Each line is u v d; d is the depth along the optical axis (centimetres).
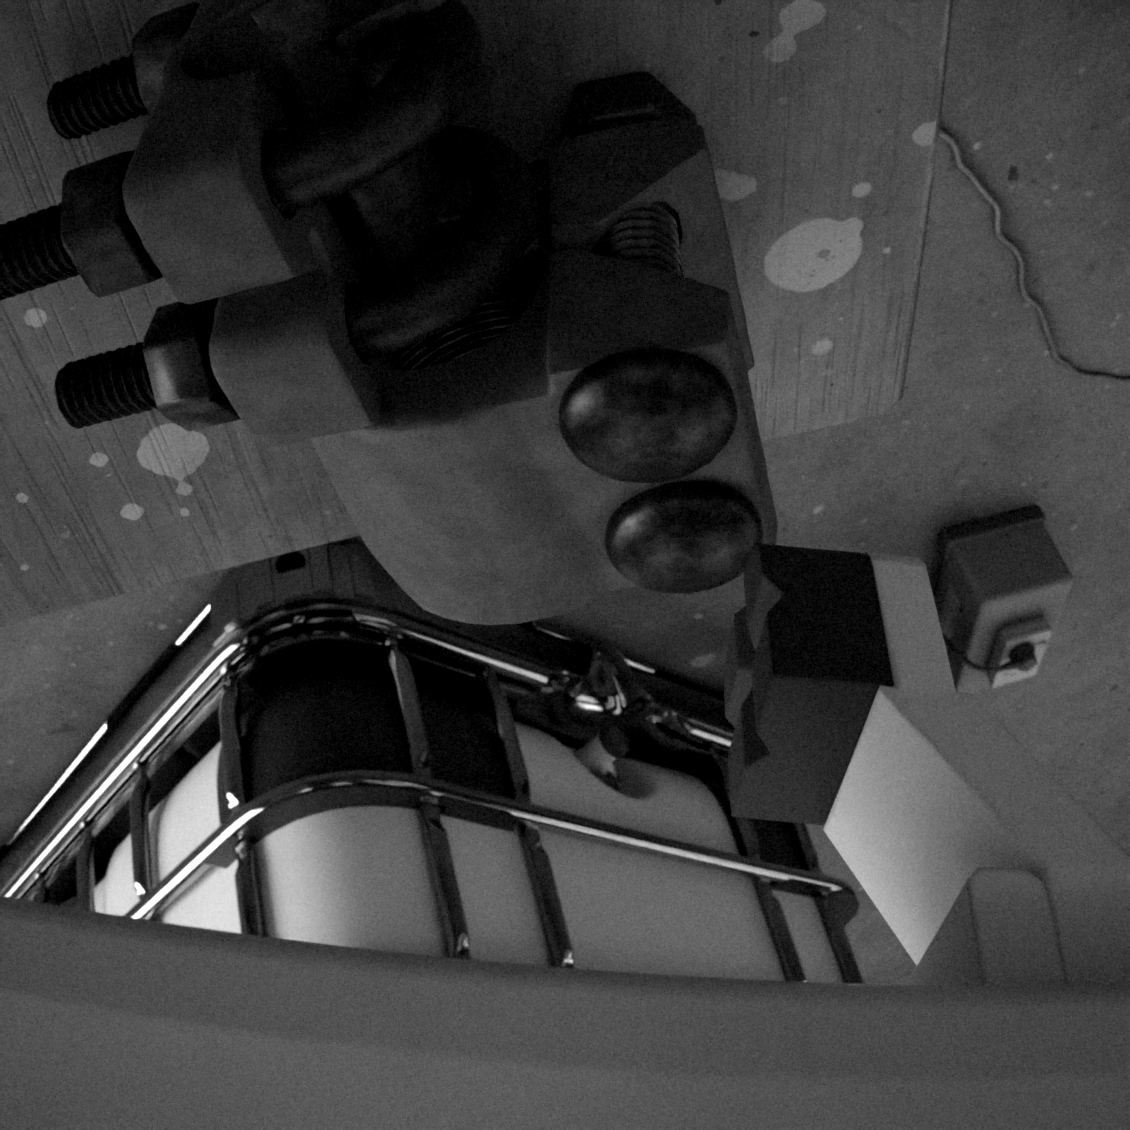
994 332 143.3
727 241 16.3
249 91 11.3
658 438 13.4
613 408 13.2
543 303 14.5
